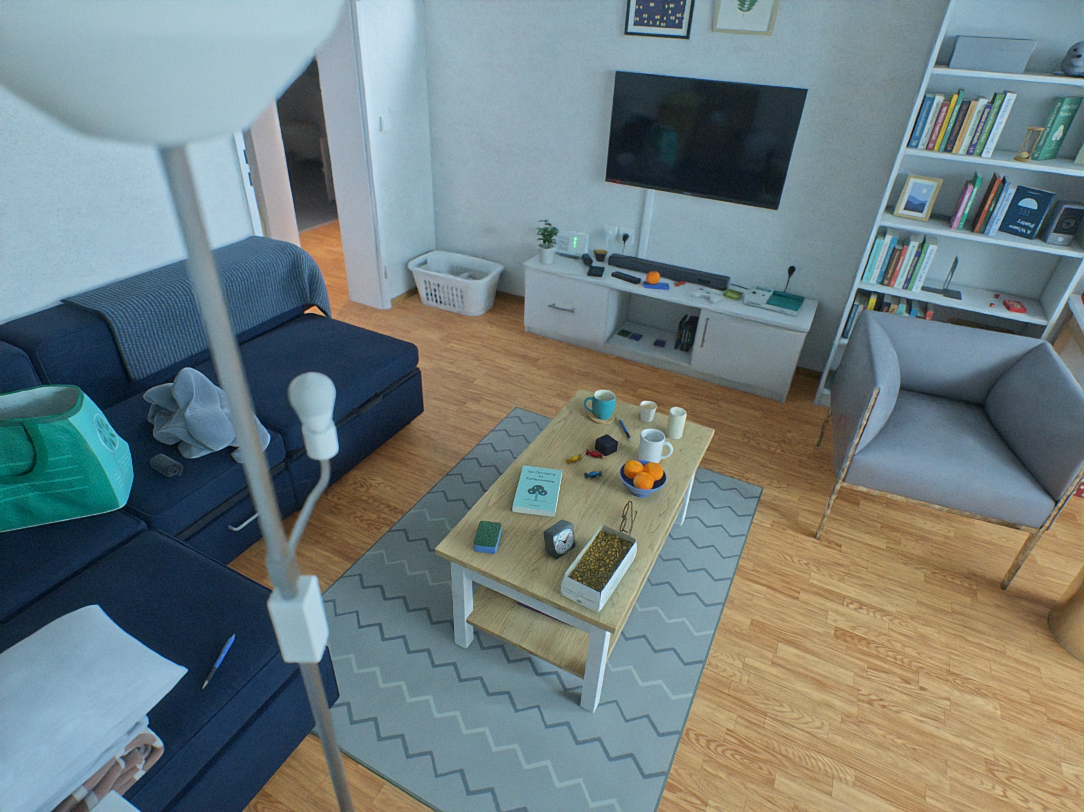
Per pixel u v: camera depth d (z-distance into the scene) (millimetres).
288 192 4572
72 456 1700
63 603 1570
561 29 3317
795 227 3248
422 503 2552
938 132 2574
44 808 1060
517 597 1747
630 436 2248
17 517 1735
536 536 1811
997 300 2854
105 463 1760
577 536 1818
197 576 1664
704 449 2203
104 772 1147
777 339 3161
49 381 2128
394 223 3929
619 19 3166
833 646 2070
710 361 3390
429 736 1756
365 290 4077
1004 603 2255
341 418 2491
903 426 2319
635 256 3734
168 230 2640
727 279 3392
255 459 655
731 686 1932
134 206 2488
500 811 1602
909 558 2421
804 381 3542
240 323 2713
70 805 1103
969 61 2430
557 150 3645
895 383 2270
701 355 3398
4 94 2024
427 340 3755
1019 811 1663
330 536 2383
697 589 2240
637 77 3198
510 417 3100
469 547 1764
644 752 1745
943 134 2572
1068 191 2653
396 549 2336
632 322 3912
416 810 1600
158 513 1869
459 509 2532
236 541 2167
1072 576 2380
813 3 2776
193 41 367
